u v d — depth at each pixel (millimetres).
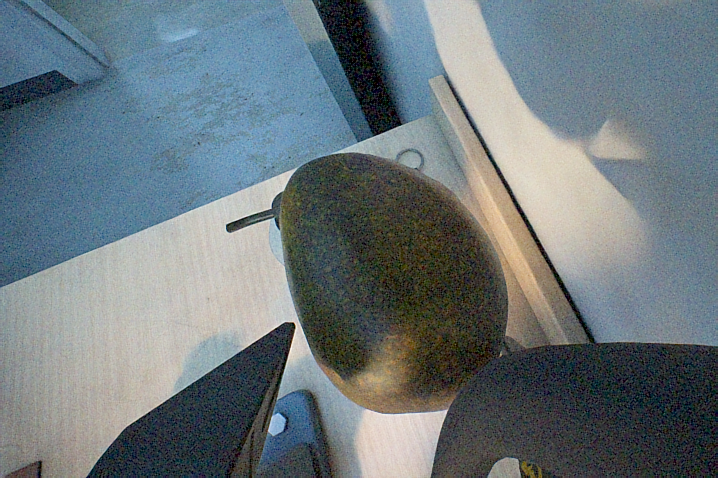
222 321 384
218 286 398
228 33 1743
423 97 651
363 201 127
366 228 120
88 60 1582
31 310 394
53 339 381
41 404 357
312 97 1574
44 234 1356
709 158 126
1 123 1569
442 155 456
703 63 114
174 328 382
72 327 386
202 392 102
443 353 113
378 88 1582
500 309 127
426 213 128
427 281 115
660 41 126
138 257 414
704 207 137
